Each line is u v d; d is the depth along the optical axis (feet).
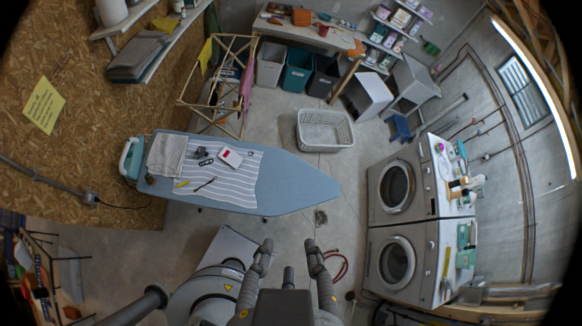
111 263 3.893
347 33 5.309
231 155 3.095
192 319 1.065
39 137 0.737
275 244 5.476
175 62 3.962
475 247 3.119
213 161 3.035
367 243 5.930
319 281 0.514
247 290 0.462
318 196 3.218
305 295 0.295
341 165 6.845
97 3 0.752
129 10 1.298
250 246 4.364
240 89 3.506
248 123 6.644
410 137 7.316
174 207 5.178
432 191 3.648
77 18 0.700
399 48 5.724
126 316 0.673
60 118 1.058
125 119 2.606
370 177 6.642
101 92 1.771
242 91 3.463
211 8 4.312
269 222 5.672
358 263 5.728
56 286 2.218
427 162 3.959
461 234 3.071
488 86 3.396
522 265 1.380
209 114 6.457
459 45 4.361
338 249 5.677
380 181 5.768
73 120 1.315
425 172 3.919
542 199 1.280
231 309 1.307
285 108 7.178
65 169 1.262
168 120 4.513
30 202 0.586
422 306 2.744
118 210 2.635
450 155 3.884
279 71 6.429
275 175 3.189
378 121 8.073
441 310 2.457
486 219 3.340
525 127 2.078
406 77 6.101
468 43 3.685
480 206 3.708
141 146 2.792
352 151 7.159
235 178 3.032
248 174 3.098
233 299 1.464
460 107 4.895
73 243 3.487
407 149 4.832
